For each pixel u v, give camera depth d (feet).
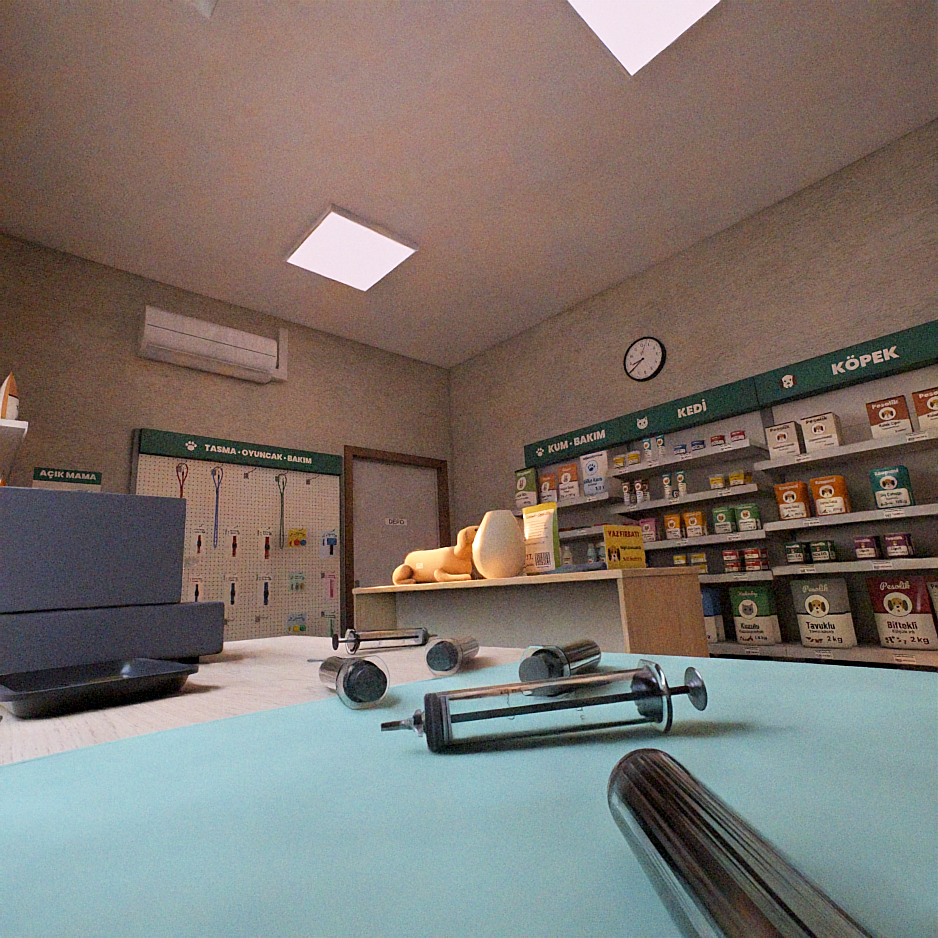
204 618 2.046
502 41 6.899
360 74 7.224
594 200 9.836
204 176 8.797
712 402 10.202
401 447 15.161
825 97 8.043
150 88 7.305
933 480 8.010
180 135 8.023
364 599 8.725
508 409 14.872
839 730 0.745
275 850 0.480
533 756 0.699
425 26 6.671
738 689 1.033
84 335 10.426
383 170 8.867
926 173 8.597
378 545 14.312
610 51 6.960
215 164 8.569
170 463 10.909
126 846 0.512
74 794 0.666
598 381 12.754
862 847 0.439
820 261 9.516
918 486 8.124
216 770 0.717
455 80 7.377
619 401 12.268
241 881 0.433
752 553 8.761
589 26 6.646
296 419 13.131
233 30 6.625
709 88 7.738
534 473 13.751
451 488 16.138
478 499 15.381
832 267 9.369
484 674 1.392
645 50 6.984
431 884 0.410
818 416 8.259
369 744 0.798
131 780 0.700
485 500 15.166
